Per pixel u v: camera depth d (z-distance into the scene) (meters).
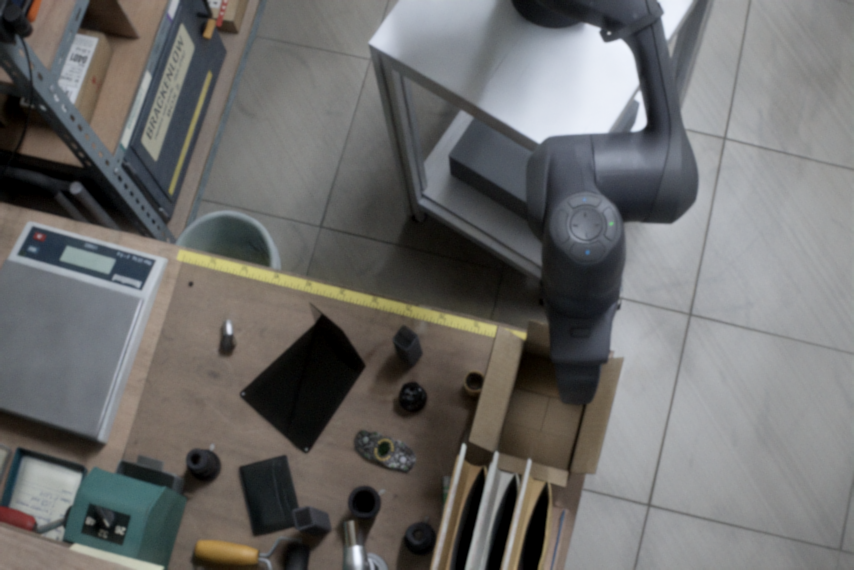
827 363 2.548
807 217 2.634
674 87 1.272
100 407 1.741
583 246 1.228
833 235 2.620
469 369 1.776
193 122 2.581
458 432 1.753
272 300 1.821
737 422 2.528
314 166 2.737
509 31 1.915
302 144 2.752
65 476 1.766
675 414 2.541
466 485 1.491
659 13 1.248
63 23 1.834
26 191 2.658
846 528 2.455
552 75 1.891
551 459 1.729
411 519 1.724
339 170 2.730
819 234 2.623
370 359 1.789
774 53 2.741
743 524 2.472
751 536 2.464
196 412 1.784
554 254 1.244
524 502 1.457
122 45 2.198
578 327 1.346
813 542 2.452
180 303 1.829
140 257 1.828
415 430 1.757
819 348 2.557
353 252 2.678
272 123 2.771
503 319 2.617
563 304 1.330
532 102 1.881
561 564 1.694
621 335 2.592
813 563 2.441
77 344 1.768
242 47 2.715
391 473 1.743
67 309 1.783
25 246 1.834
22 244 1.836
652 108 1.280
